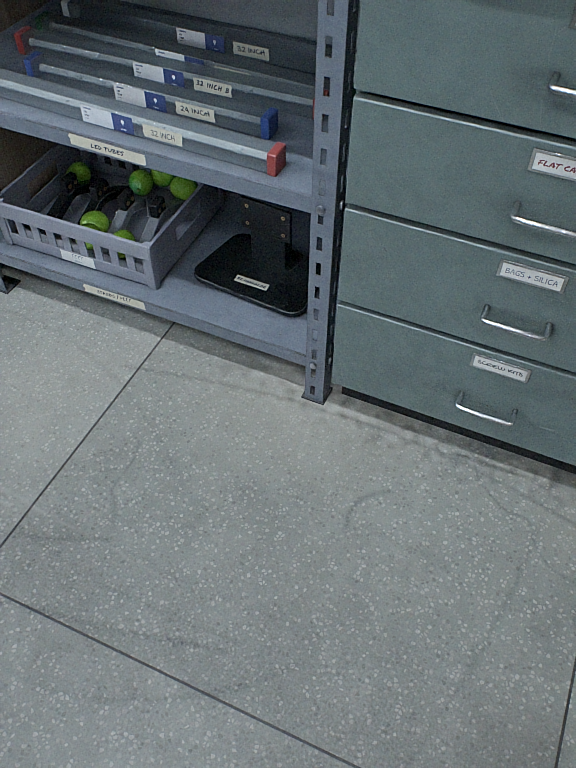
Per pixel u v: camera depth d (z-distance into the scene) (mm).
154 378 1455
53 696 1060
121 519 1249
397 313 1144
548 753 1014
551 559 1204
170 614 1140
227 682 1074
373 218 1032
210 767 1000
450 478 1306
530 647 1109
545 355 1078
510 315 1052
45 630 1123
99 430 1371
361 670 1086
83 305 1590
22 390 1433
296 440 1358
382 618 1138
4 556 1203
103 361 1484
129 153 1162
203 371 1468
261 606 1149
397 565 1196
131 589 1167
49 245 1486
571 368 1075
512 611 1146
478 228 971
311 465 1322
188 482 1297
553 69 788
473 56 814
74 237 1428
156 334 1534
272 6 1397
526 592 1167
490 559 1204
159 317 1567
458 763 1005
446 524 1245
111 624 1129
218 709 1049
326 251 1130
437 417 1282
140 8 1479
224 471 1313
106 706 1051
